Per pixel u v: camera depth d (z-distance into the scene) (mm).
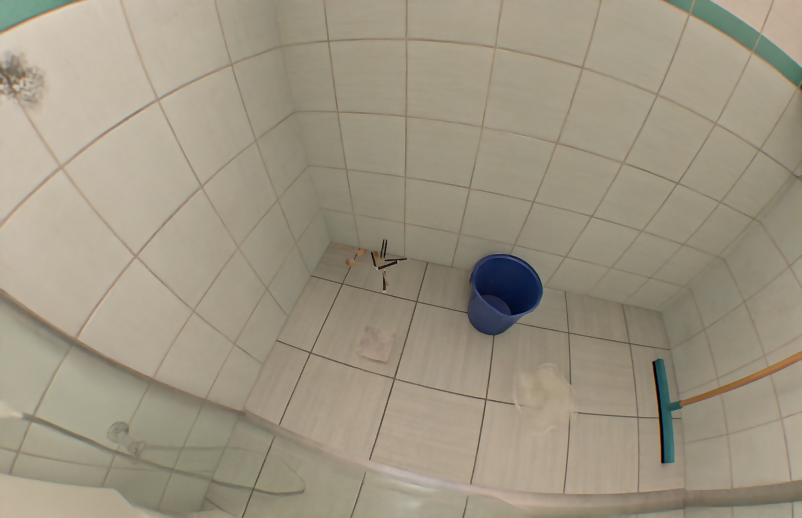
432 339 893
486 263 860
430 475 619
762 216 430
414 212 912
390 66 556
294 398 756
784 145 275
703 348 623
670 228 624
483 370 819
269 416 713
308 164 861
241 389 709
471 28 444
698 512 353
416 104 619
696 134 408
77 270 246
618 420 664
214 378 590
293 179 800
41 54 112
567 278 943
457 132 650
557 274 943
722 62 265
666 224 621
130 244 338
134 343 359
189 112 387
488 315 779
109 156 266
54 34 115
